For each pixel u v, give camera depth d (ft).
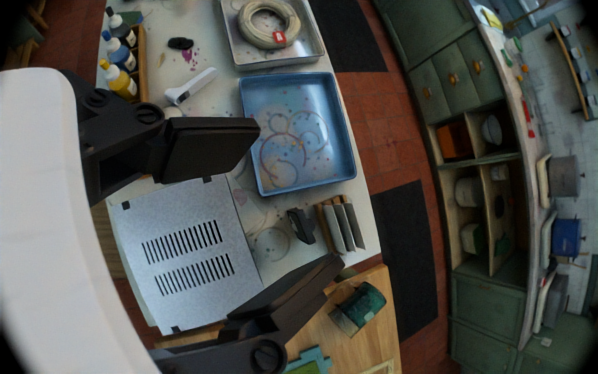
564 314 3.029
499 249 4.361
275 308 0.176
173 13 1.619
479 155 4.359
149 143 0.199
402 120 5.647
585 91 2.215
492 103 3.662
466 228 5.572
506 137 4.668
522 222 4.609
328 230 1.837
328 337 1.844
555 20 2.193
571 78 2.446
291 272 0.300
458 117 5.004
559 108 3.010
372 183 5.233
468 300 4.978
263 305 0.181
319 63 2.031
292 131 1.901
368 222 2.086
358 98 5.265
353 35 5.365
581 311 2.554
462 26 3.362
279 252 1.828
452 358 5.557
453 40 3.727
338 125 2.022
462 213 5.713
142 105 0.194
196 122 0.224
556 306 2.743
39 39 2.579
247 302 0.244
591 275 2.472
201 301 1.105
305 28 1.999
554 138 3.353
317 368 1.740
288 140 1.887
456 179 5.682
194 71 1.685
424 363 5.666
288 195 1.876
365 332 1.959
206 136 0.235
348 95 5.187
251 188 1.791
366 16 5.607
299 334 1.767
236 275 1.175
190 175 0.287
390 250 5.289
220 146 0.271
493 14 3.114
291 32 1.812
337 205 1.785
